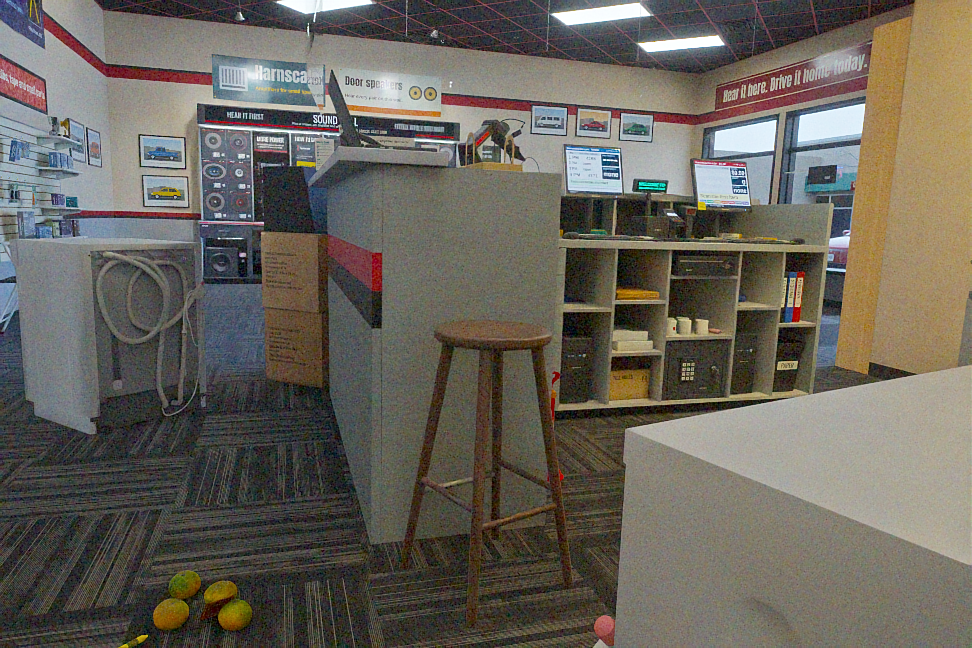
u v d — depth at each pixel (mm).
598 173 3927
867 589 380
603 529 2307
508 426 2222
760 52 10387
